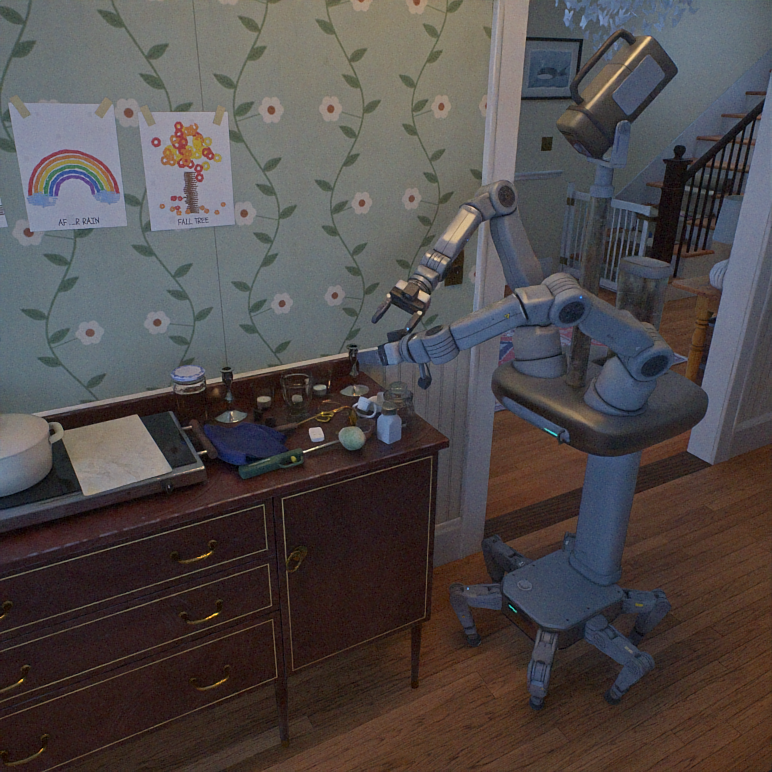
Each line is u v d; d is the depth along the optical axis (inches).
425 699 84.71
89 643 59.35
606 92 60.44
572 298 56.68
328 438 69.99
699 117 261.24
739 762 77.43
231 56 66.09
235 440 67.08
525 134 226.89
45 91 59.89
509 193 73.42
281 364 81.23
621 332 61.38
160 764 76.49
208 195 69.83
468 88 79.64
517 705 84.05
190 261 71.50
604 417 67.60
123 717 64.08
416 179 80.77
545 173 235.63
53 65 59.47
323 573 69.55
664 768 76.67
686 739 80.02
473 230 72.39
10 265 63.58
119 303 69.60
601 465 83.21
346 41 70.86
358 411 75.51
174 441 65.00
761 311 123.92
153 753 77.71
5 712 57.88
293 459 64.96
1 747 58.95
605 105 60.82
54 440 59.14
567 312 57.58
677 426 70.38
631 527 116.86
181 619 63.13
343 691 85.66
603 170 64.66
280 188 73.25
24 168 61.22
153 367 73.81
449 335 58.09
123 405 71.66
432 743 79.21
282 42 67.86
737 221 130.01
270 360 80.32
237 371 78.79
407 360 61.45
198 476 61.18
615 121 61.56
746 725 81.81
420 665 89.50
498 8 76.76
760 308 123.42
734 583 104.38
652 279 72.06
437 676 87.91
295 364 81.58
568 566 91.50
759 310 123.50
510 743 79.32
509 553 95.53
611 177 65.06
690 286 142.17
